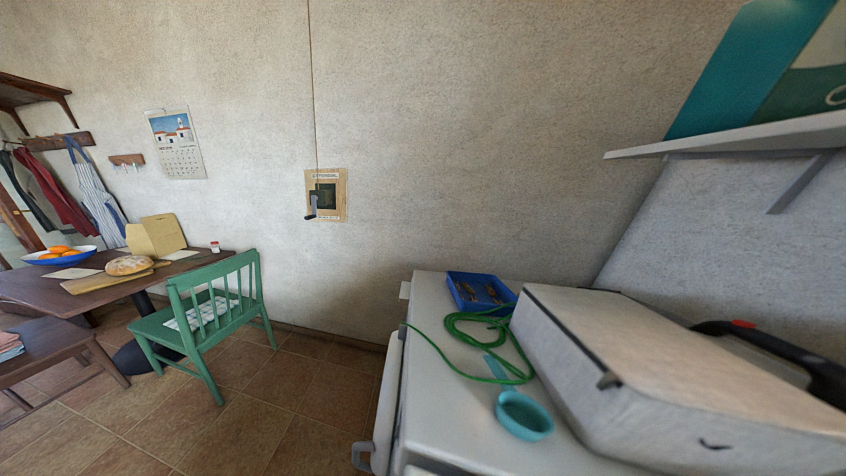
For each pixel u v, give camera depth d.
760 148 0.359
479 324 0.476
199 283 0.749
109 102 1.114
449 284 0.634
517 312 0.425
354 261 1.052
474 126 0.690
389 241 0.950
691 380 0.209
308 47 0.741
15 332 0.914
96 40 0.986
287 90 0.820
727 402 0.188
